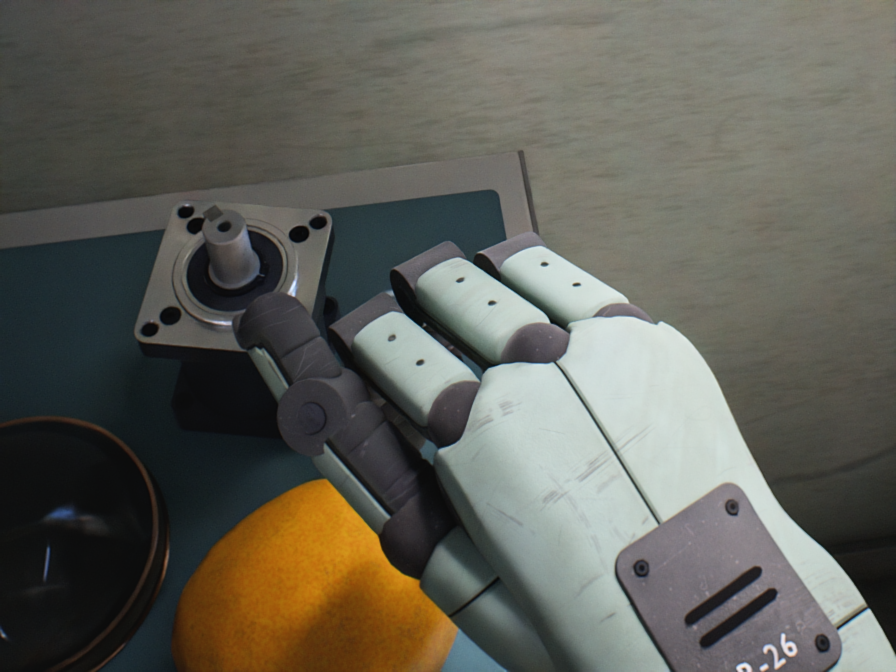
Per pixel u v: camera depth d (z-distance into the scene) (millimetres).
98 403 543
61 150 783
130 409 541
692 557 304
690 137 851
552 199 876
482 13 751
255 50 748
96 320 566
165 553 501
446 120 809
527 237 376
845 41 807
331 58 760
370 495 326
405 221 595
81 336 562
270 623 418
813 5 782
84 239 592
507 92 799
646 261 939
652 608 298
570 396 316
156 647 482
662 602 299
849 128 865
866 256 970
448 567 316
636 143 848
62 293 575
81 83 748
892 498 1257
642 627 297
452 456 313
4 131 766
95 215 602
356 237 591
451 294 350
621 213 896
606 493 307
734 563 305
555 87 802
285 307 338
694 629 297
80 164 794
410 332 344
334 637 418
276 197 607
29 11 707
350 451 328
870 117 860
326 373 335
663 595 299
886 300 1015
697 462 315
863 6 788
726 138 856
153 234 593
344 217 597
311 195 607
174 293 498
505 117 814
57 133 773
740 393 1084
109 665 479
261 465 525
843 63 821
